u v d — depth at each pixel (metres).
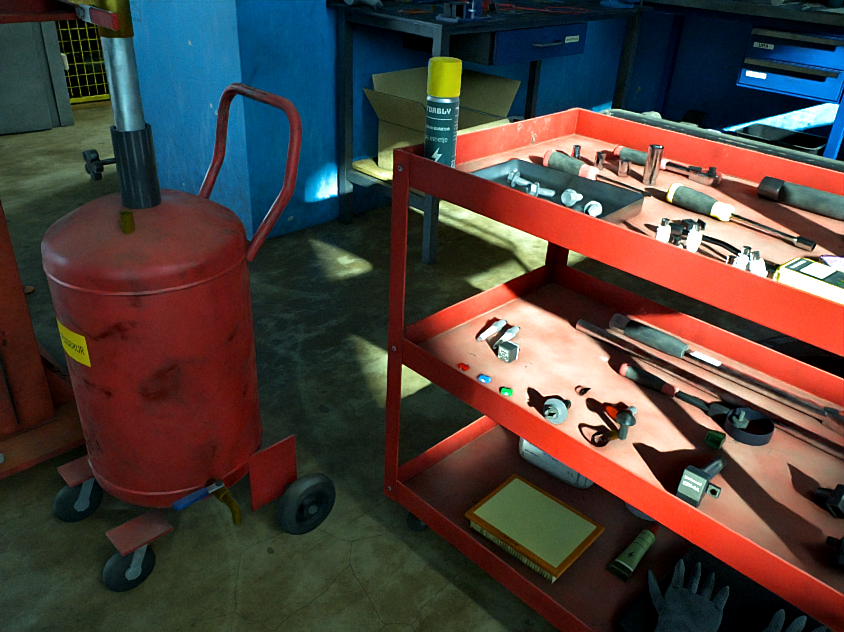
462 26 2.340
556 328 1.441
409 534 1.548
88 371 1.228
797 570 0.859
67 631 1.306
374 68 2.928
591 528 1.373
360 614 1.366
